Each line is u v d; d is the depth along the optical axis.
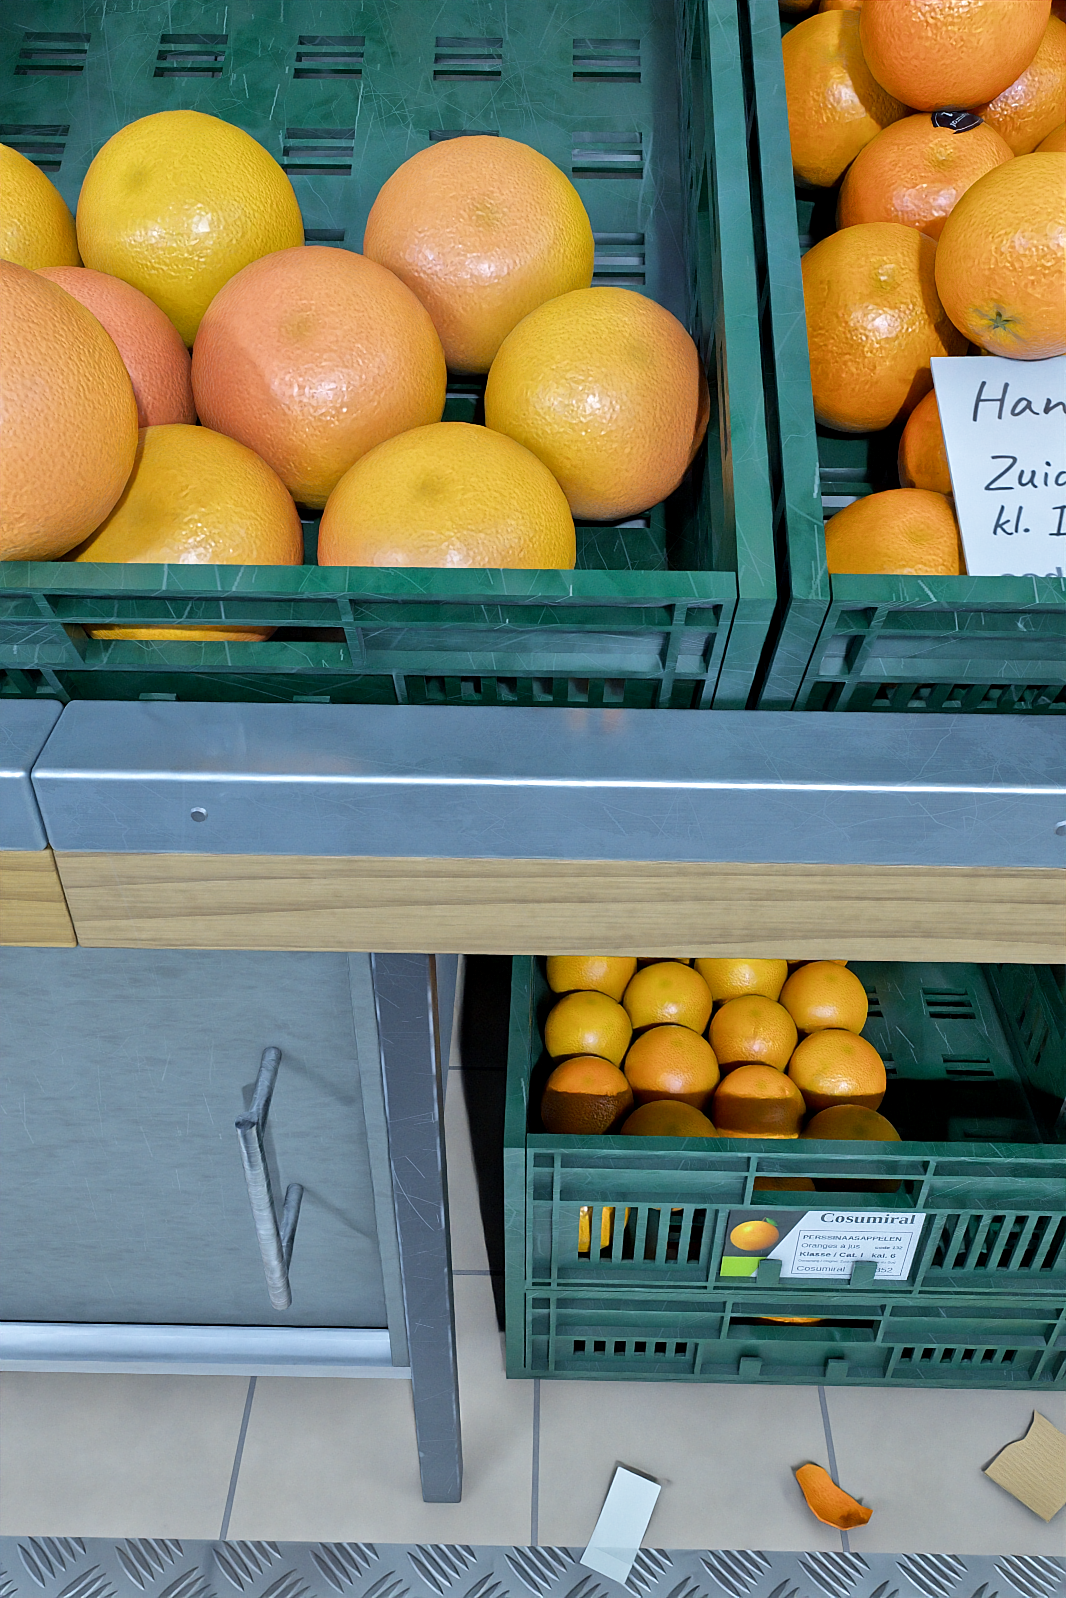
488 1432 0.908
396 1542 0.851
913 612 0.464
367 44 0.713
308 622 0.464
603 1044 0.964
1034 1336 0.897
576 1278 0.854
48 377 0.423
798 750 0.490
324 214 0.660
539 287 0.559
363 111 0.691
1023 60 0.562
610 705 0.530
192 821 0.488
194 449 0.495
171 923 0.524
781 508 0.470
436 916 0.520
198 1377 0.937
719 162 0.531
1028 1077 0.991
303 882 0.510
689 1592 0.829
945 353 0.548
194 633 0.497
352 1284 0.852
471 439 0.495
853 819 0.483
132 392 0.463
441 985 0.984
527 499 0.490
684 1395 0.930
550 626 0.463
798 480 0.465
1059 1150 0.774
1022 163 0.490
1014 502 0.495
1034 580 0.448
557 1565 0.841
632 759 0.485
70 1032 0.710
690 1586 0.832
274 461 0.524
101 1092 0.740
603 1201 0.803
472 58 0.712
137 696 0.530
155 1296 0.864
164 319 0.549
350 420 0.515
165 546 0.483
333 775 0.477
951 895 0.509
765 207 0.520
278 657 0.493
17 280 0.430
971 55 0.549
